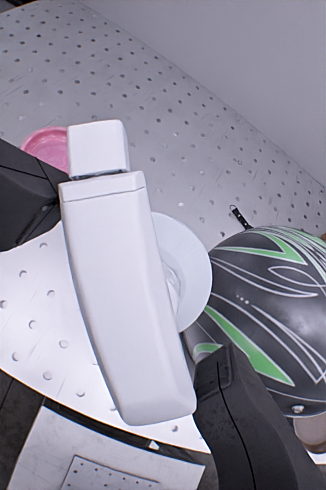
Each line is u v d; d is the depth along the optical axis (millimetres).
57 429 368
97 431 425
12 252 282
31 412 590
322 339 237
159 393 54
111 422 272
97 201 52
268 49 574
